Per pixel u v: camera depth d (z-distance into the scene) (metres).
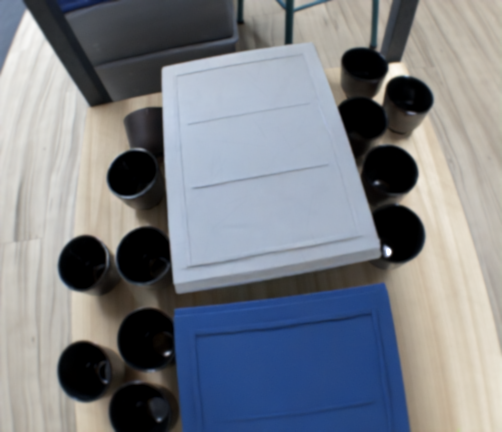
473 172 0.881
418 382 0.509
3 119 1.075
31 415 0.710
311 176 0.493
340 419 0.372
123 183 0.636
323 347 0.407
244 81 0.566
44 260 0.865
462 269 0.572
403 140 0.677
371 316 0.416
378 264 0.534
